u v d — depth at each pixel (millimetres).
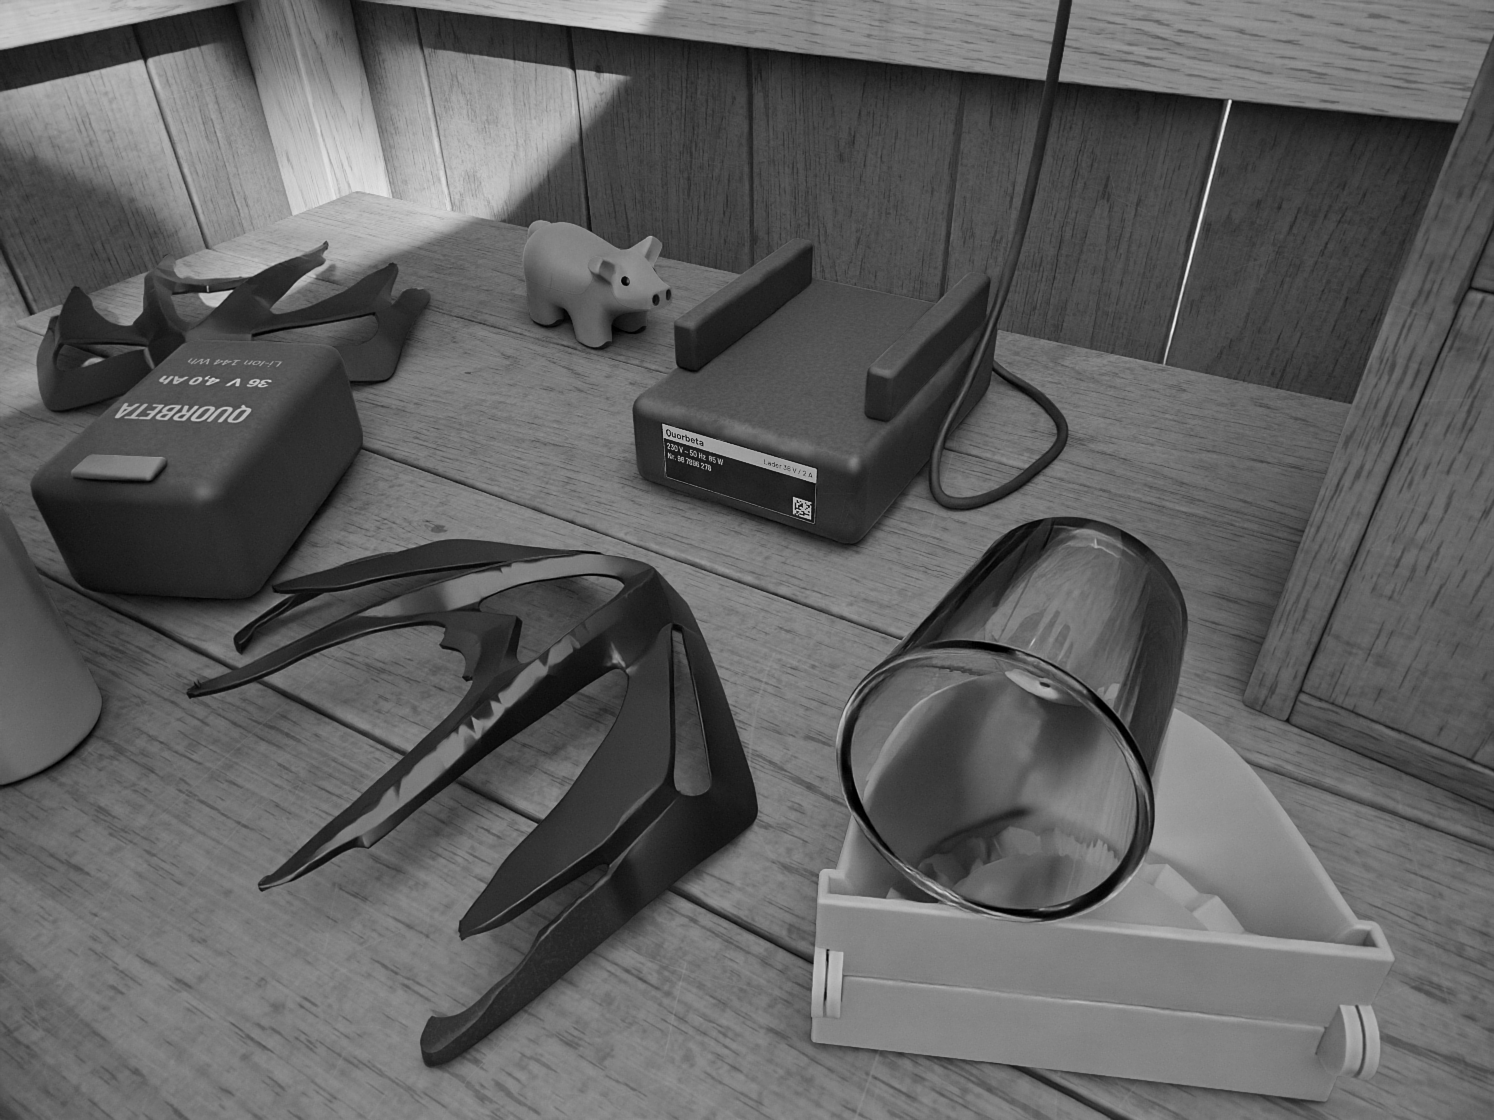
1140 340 655
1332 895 267
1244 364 631
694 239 784
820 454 455
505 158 835
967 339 535
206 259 767
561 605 453
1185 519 495
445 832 359
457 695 411
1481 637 334
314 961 322
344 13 829
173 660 430
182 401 463
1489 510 315
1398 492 328
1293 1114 283
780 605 451
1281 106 554
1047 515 499
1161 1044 278
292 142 861
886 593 456
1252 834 292
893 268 714
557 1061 297
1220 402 580
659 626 381
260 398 464
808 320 555
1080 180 624
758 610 448
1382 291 575
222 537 425
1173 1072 283
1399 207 552
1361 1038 258
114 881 347
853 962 277
